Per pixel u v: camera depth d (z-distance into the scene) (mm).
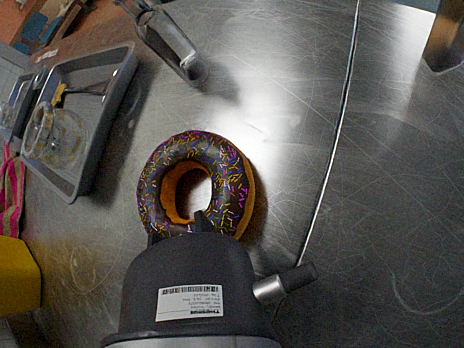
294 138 191
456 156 141
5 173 379
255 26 231
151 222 181
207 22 258
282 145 193
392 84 170
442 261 130
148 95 262
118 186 249
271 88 208
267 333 74
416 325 126
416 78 163
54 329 261
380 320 138
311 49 202
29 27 2026
